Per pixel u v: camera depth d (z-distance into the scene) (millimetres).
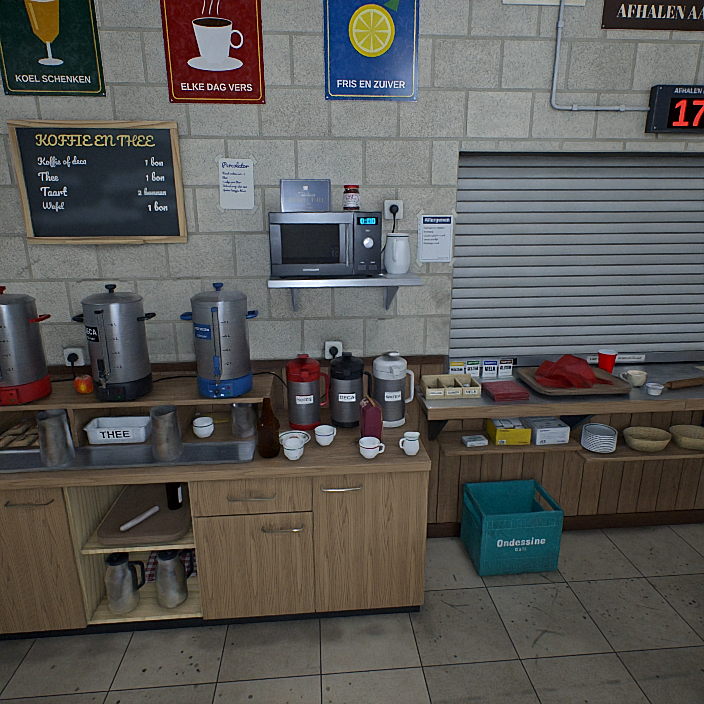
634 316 2737
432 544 2680
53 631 2096
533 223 2559
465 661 1979
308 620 2182
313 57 2068
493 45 2113
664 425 2666
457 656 2001
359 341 2411
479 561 2425
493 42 2110
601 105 2213
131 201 2150
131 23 1984
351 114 2138
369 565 2054
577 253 2616
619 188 2546
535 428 2406
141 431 2077
